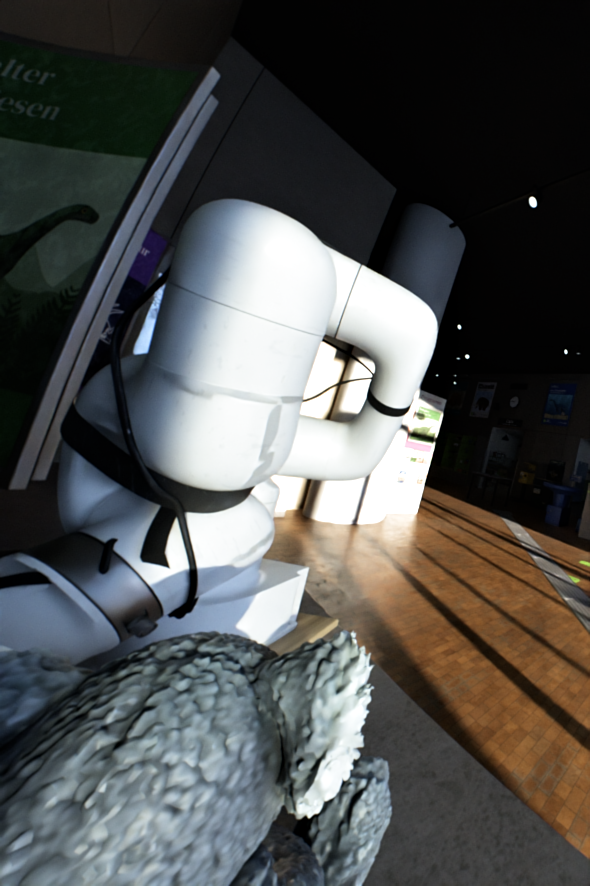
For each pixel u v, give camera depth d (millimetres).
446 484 9291
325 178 2911
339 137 2939
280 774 98
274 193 2589
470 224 3965
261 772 92
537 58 2090
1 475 303
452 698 1264
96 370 782
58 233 342
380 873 157
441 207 3747
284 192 2651
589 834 840
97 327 379
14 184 347
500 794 221
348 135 2921
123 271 392
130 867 64
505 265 4716
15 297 329
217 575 190
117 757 69
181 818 72
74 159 356
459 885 161
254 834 89
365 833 146
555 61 2093
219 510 192
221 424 163
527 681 1477
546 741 1149
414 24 1966
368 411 323
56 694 77
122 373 153
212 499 183
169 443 153
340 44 2127
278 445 196
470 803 210
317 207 2903
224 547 191
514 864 177
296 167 2688
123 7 794
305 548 2423
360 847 144
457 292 5806
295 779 93
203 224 137
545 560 3604
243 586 281
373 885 151
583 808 915
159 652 94
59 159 355
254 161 2421
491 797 217
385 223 4202
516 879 170
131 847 64
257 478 192
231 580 271
